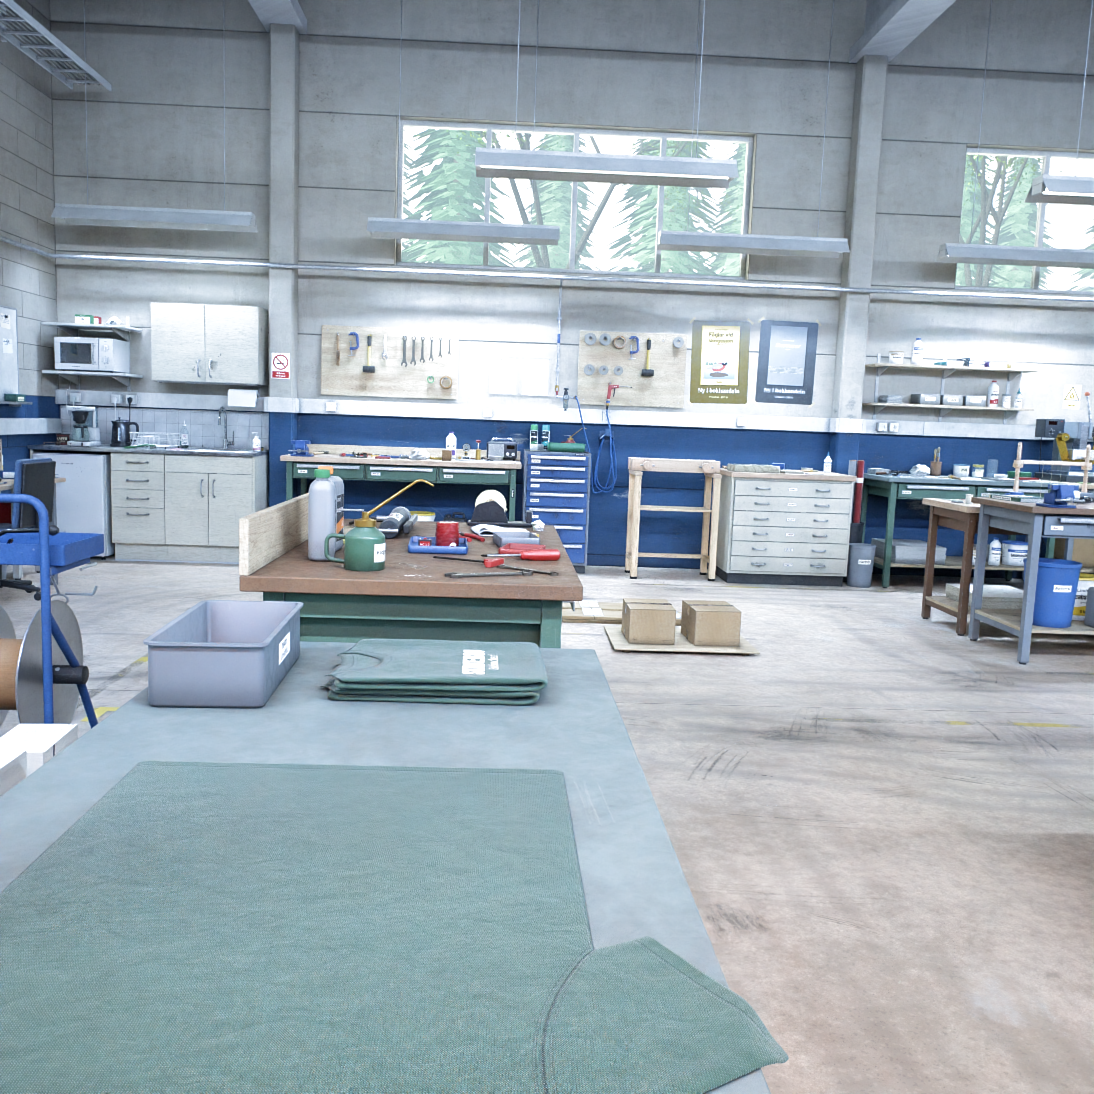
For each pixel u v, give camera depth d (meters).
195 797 1.143
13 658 2.921
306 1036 0.712
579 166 5.713
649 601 5.856
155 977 0.779
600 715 1.538
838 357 8.624
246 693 1.500
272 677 1.571
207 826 1.065
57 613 3.044
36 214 8.011
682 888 0.972
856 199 8.353
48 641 2.810
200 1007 0.742
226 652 1.490
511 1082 0.671
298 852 1.010
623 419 8.642
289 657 1.722
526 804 1.158
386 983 0.782
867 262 8.421
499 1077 0.676
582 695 1.647
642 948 0.848
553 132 8.484
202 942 0.833
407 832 1.068
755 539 8.049
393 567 2.292
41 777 1.199
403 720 1.476
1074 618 5.898
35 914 0.868
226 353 8.188
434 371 8.560
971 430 8.768
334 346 8.503
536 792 1.197
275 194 8.174
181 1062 0.679
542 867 0.996
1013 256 8.047
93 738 1.346
